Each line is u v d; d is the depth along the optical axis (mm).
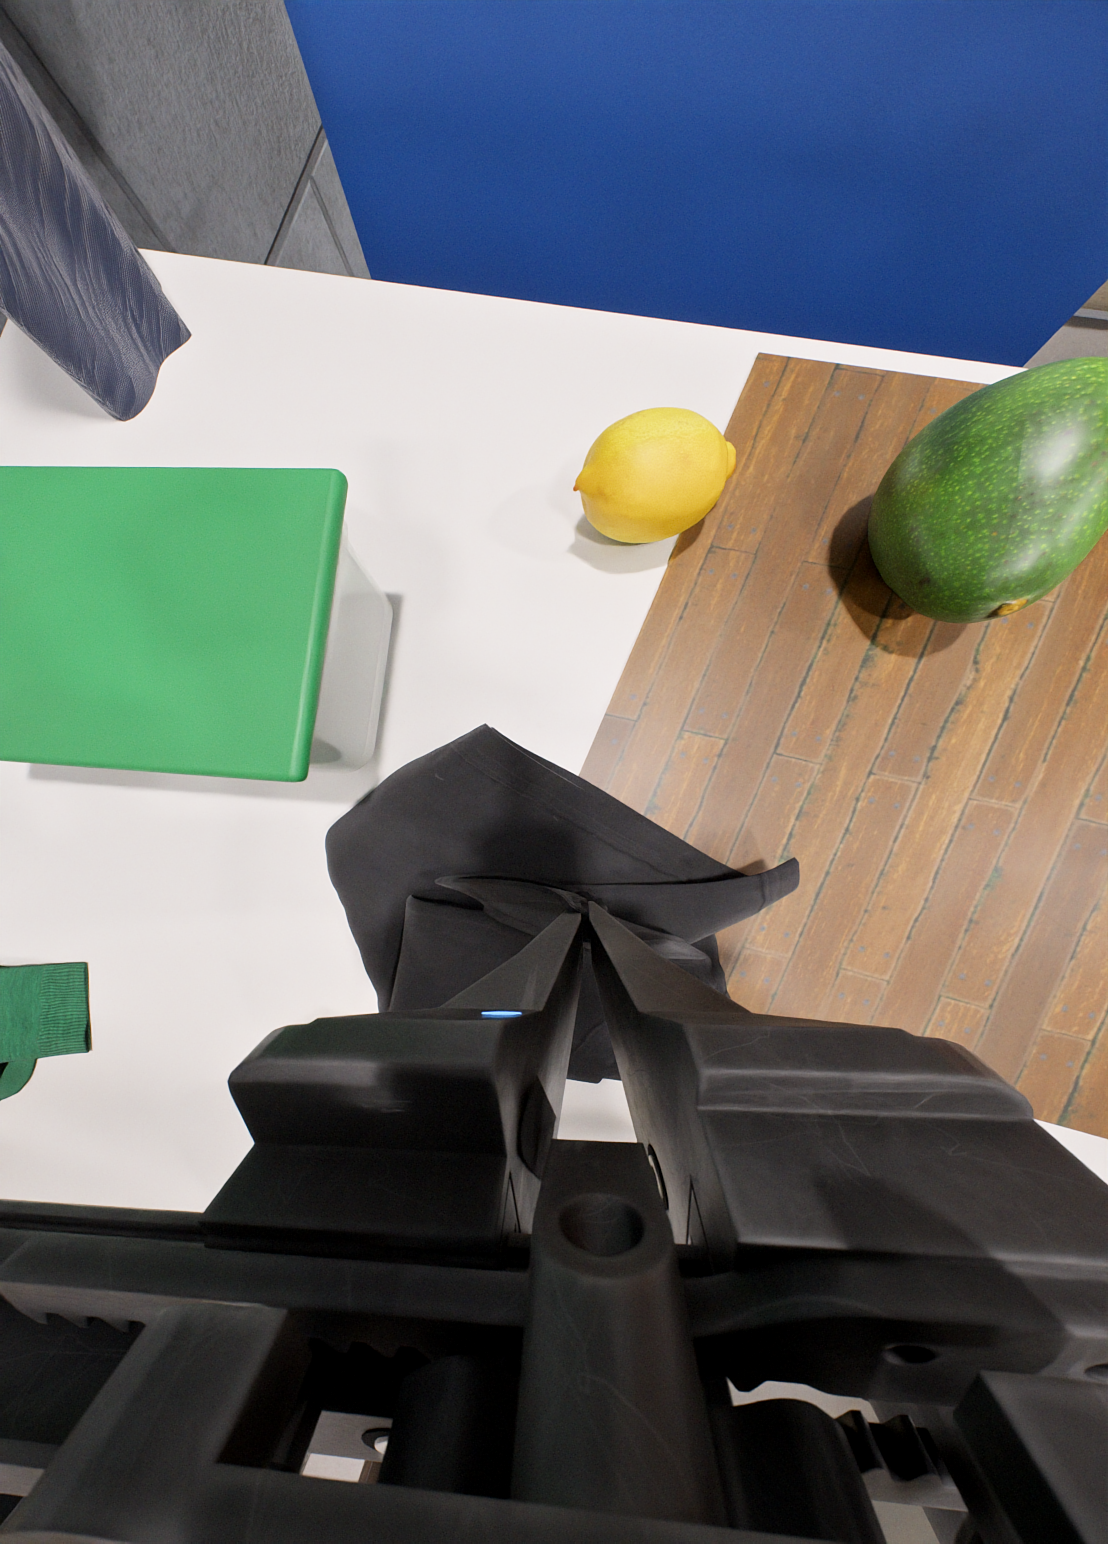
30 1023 209
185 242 305
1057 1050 177
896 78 169
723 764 191
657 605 195
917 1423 135
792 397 192
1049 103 161
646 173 213
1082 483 123
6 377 228
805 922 187
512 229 243
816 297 234
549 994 68
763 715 190
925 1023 182
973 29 155
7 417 227
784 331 252
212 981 210
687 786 192
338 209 392
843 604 188
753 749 190
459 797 183
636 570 198
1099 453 120
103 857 217
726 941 189
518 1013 53
